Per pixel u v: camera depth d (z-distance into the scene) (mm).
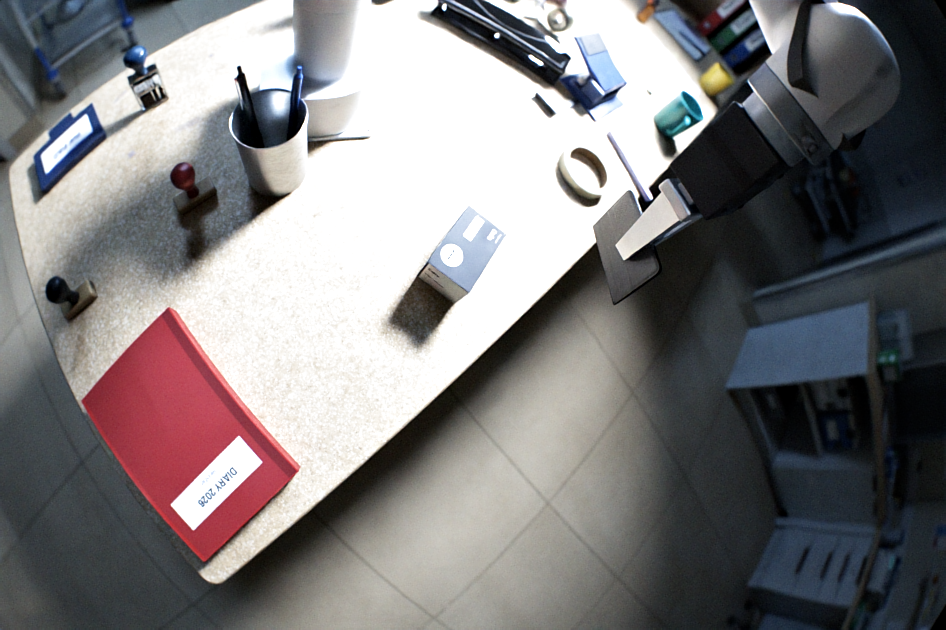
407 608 997
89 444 750
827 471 1293
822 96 119
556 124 549
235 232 358
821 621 1036
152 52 1022
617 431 1400
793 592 1227
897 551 888
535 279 471
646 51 751
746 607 1536
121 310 296
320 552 957
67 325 264
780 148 166
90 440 754
